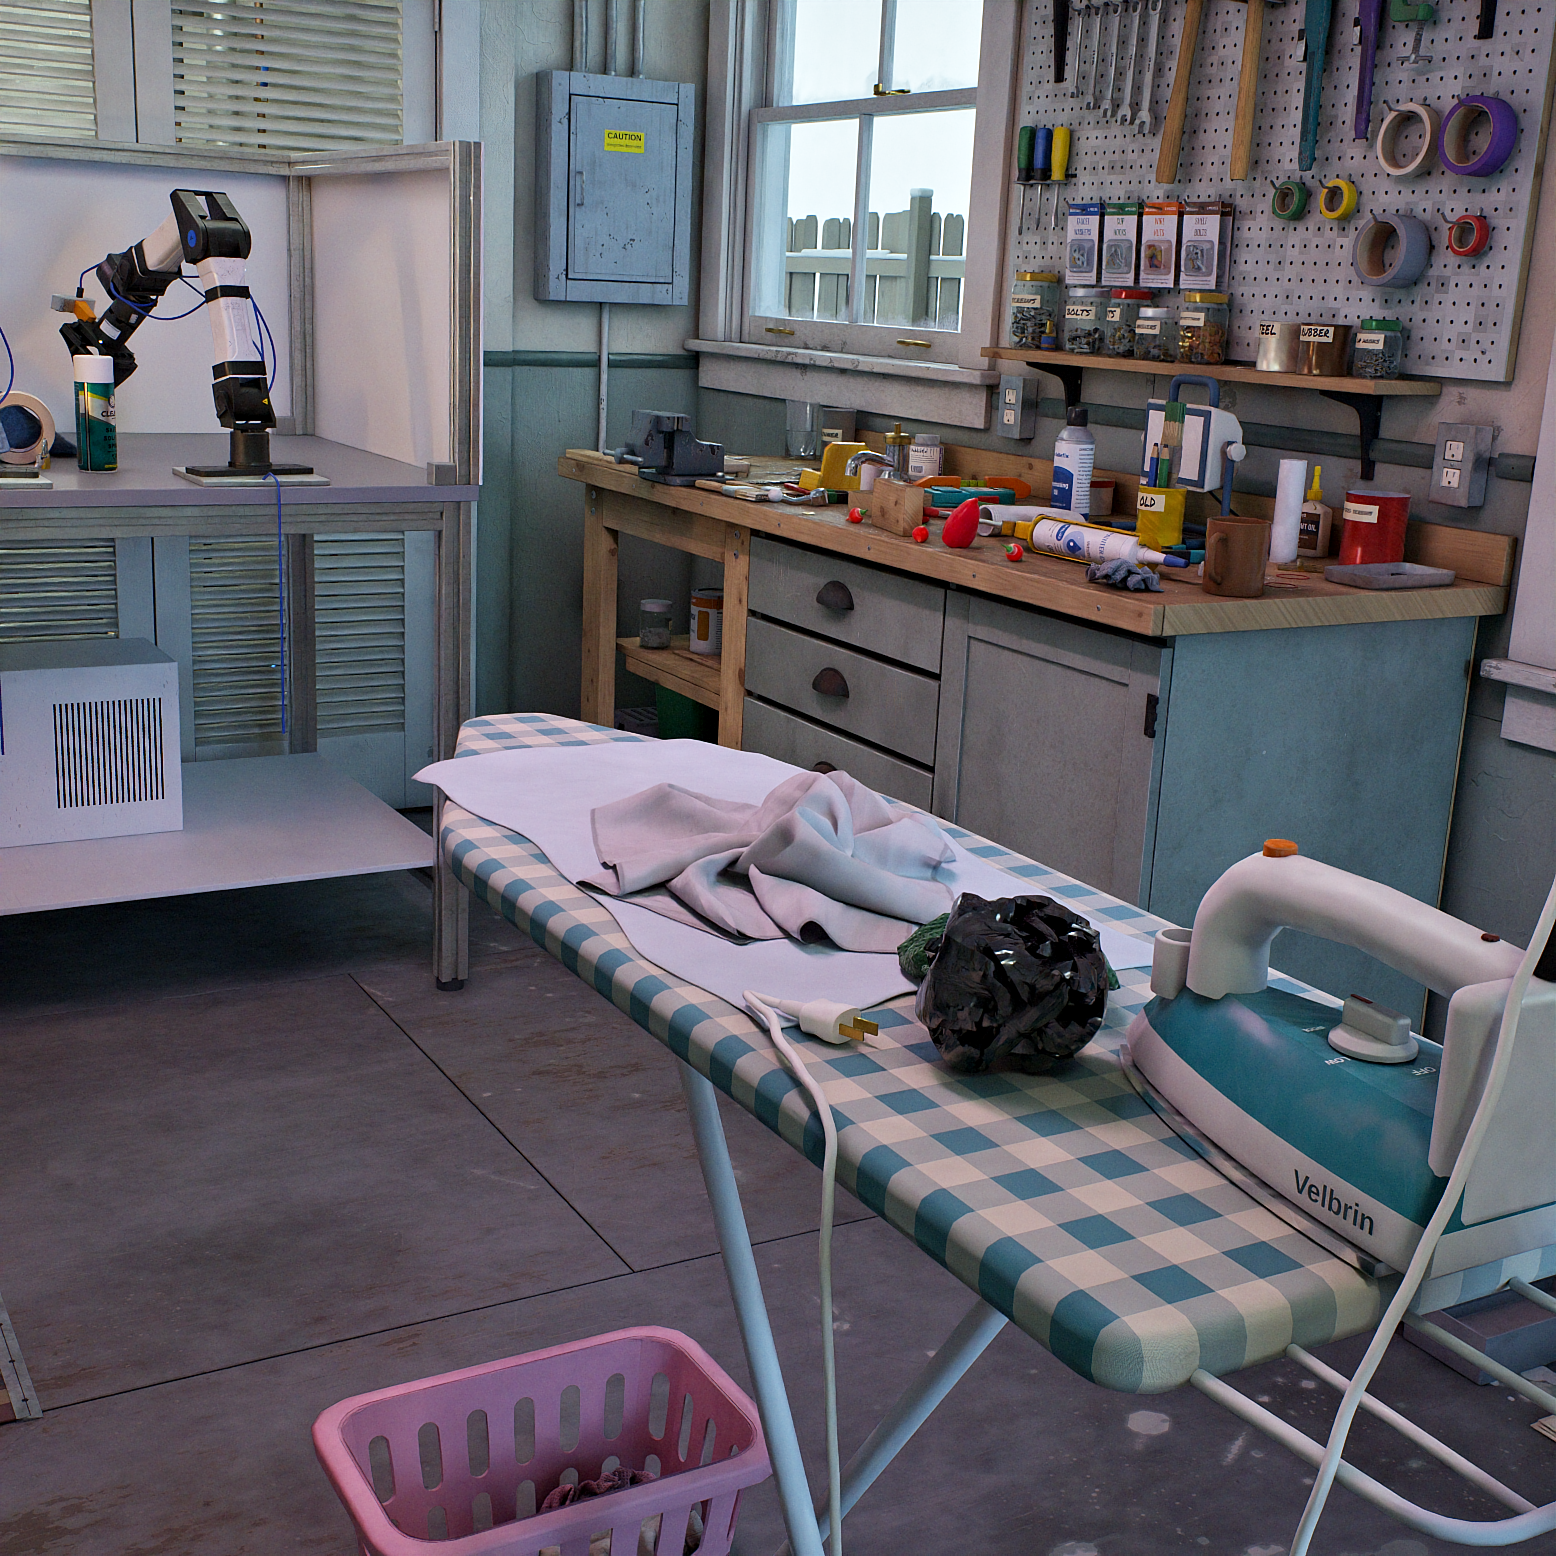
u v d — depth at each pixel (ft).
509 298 14.668
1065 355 11.031
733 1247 4.555
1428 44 9.129
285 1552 6.526
